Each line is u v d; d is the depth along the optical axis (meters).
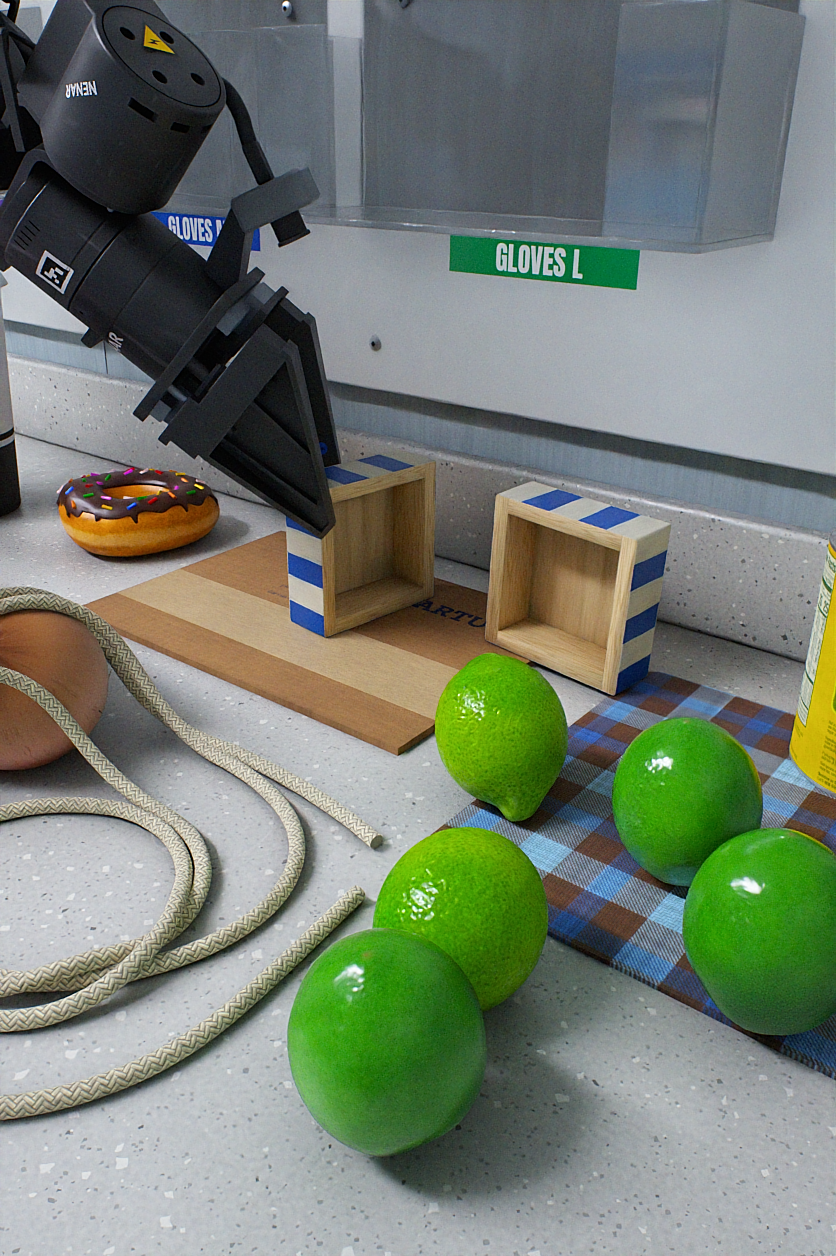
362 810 0.430
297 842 0.399
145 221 0.491
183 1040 0.313
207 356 0.518
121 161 0.443
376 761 0.464
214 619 0.586
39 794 0.438
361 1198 0.274
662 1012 0.333
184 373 0.533
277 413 0.509
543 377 0.595
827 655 0.427
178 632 0.571
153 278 0.486
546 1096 0.304
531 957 0.316
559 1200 0.274
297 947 0.349
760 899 0.296
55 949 0.356
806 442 0.515
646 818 0.360
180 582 0.633
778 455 0.526
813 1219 0.270
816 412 0.508
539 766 0.406
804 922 0.292
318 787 0.445
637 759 0.367
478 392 0.626
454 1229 0.267
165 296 0.488
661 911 0.373
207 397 0.484
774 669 0.547
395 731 0.479
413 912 0.309
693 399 0.544
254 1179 0.279
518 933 0.310
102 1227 0.266
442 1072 0.258
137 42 0.432
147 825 0.411
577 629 0.551
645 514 0.579
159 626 0.577
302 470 0.521
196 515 0.681
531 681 0.415
